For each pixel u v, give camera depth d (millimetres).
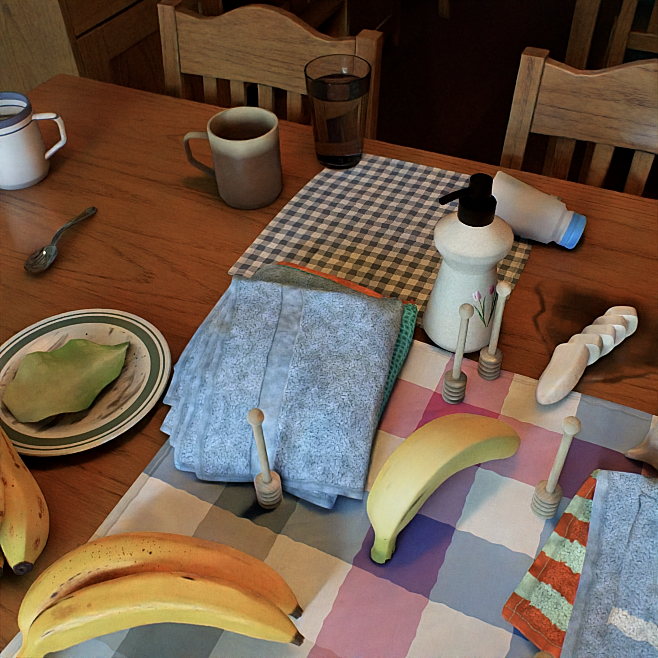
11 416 619
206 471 574
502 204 763
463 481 575
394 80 2706
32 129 871
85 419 622
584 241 793
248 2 2112
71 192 893
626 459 585
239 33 1038
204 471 574
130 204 870
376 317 611
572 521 541
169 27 1081
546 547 527
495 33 2987
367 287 747
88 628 453
